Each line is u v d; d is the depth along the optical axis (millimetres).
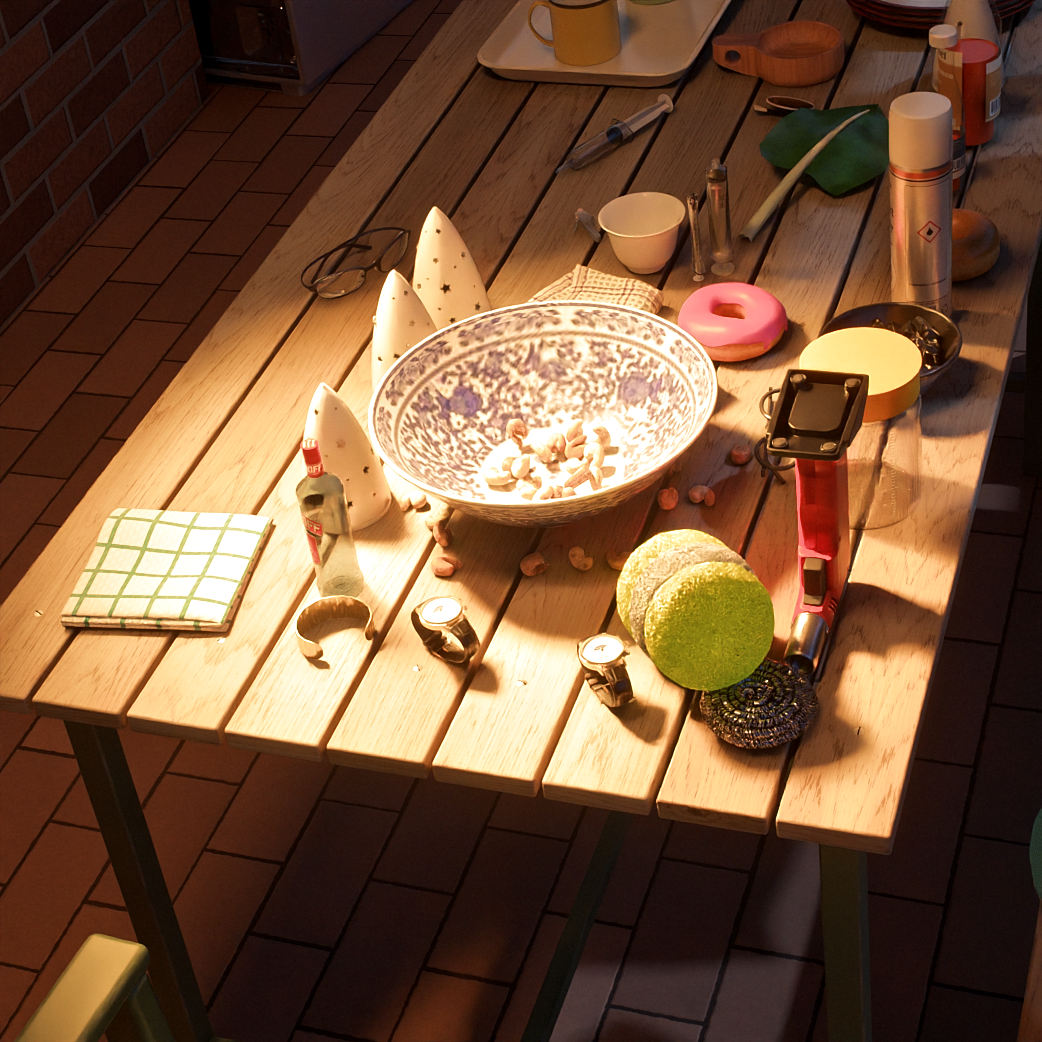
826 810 1493
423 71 2557
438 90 2510
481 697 1638
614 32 2489
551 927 2396
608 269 2126
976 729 2554
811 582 1619
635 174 2297
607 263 2136
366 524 1834
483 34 2619
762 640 1553
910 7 2399
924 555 1701
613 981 2321
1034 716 2558
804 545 1629
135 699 1708
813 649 1593
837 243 2105
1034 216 2094
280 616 1753
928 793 2481
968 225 2029
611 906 2408
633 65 2482
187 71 4196
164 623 1750
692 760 1551
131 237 3858
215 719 1661
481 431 1868
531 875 2464
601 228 2197
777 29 2440
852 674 1601
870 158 2201
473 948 2387
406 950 2398
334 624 1735
